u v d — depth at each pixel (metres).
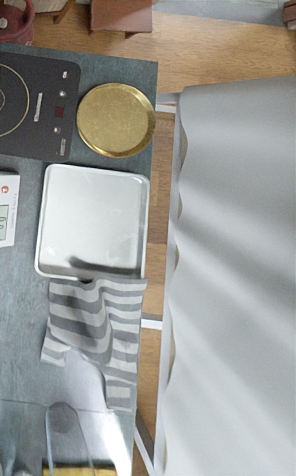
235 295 0.449
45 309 0.512
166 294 0.633
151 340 1.233
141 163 0.550
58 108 0.503
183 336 0.540
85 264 0.522
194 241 0.539
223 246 0.484
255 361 0.398
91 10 1.282
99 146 0.552
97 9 1.277
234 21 1.445
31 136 0.496
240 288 0.434
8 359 0.500
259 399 0.378
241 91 0.483
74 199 0.538
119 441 0.484
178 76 1.401
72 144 0.554
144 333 1.236
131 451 0.482
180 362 0.550
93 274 0.514
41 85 0.509
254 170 0.457
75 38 1.422
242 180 0.472
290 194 0.395
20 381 0.495
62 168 0.545
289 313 0.362
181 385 0.533
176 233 0.590
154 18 1.442
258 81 0.459
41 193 0.540
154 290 1.261
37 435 0.484
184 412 0.509
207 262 0.502
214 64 1.411
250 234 0.439
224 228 0.493
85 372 0.498
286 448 0.343
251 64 1.414
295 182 0.393
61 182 0.542
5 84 0.508
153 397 1.202
